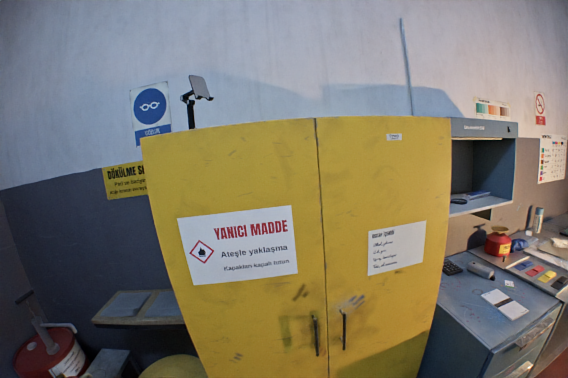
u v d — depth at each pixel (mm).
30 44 647
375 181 598
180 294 577
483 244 1315
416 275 690
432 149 609
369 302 679
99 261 943
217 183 536
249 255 584
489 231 1303
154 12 764
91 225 904
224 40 851
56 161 811
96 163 857
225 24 835
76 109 787
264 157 542
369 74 976
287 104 951
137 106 843
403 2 919
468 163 1143
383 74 986
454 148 1108
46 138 777
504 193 948
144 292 974
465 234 1261
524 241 1124
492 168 1009
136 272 987
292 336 661
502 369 604
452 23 978
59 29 673
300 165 559
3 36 582
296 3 858
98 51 752
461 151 1119
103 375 779
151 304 886
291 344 668
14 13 568
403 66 991
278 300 625
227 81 892
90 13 695
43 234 857
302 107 964
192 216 542
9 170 752
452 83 1049
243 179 544
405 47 959
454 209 897
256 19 850
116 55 775
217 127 510
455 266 1093
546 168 1320
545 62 1141
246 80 904
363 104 1001
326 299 653
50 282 908
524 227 1387
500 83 1101
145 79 827
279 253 595
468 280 980
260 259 591
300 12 870
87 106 796
